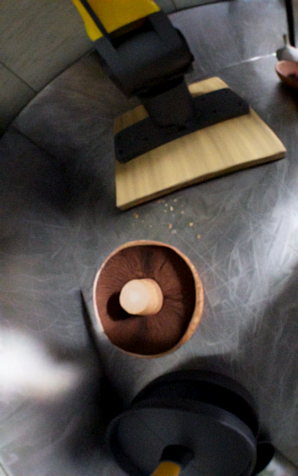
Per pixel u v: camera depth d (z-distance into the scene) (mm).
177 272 156
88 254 237
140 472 72
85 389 140
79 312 202
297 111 158
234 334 138
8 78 159
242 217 165
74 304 202
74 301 205
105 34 78
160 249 166
